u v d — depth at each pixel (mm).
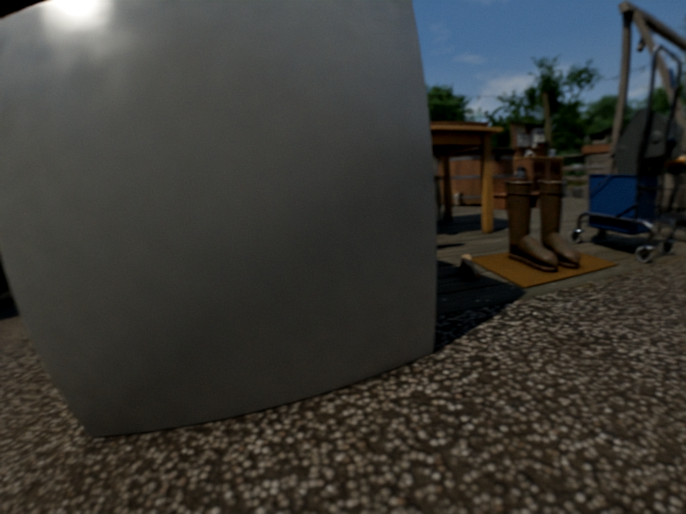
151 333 321
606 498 155
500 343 525
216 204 325
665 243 791
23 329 690
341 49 335
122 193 272
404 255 452
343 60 340
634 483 151
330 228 392
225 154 315
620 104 1321
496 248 1278
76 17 178
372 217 414
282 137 338
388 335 478
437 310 726
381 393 442
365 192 401
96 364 291
